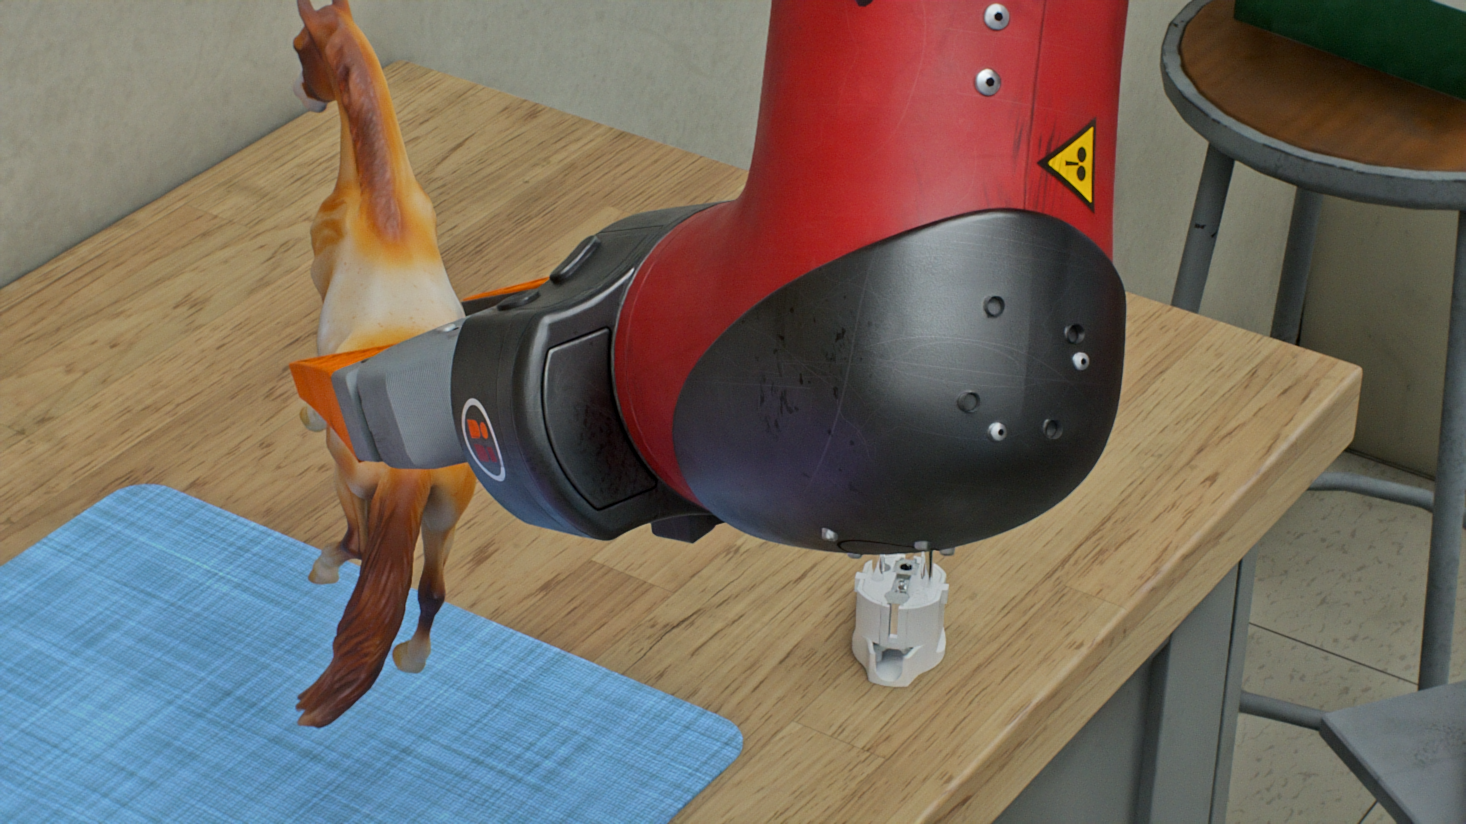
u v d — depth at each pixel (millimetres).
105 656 1268
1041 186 747
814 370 741
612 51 1903
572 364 826
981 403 732
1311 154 2186
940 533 758
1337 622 2862
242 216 1572
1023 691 1259
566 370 825
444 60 1763
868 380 734
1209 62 2298
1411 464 3067
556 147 1636
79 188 1542
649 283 820
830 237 745
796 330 744
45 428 1409
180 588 1307
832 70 750
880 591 1259
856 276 736
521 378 823
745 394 762
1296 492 1441
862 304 735
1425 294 2976
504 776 1209
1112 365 758
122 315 1491
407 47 1730
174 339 1474
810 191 750
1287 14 2323
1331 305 3038
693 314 791
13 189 1504
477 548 1337
